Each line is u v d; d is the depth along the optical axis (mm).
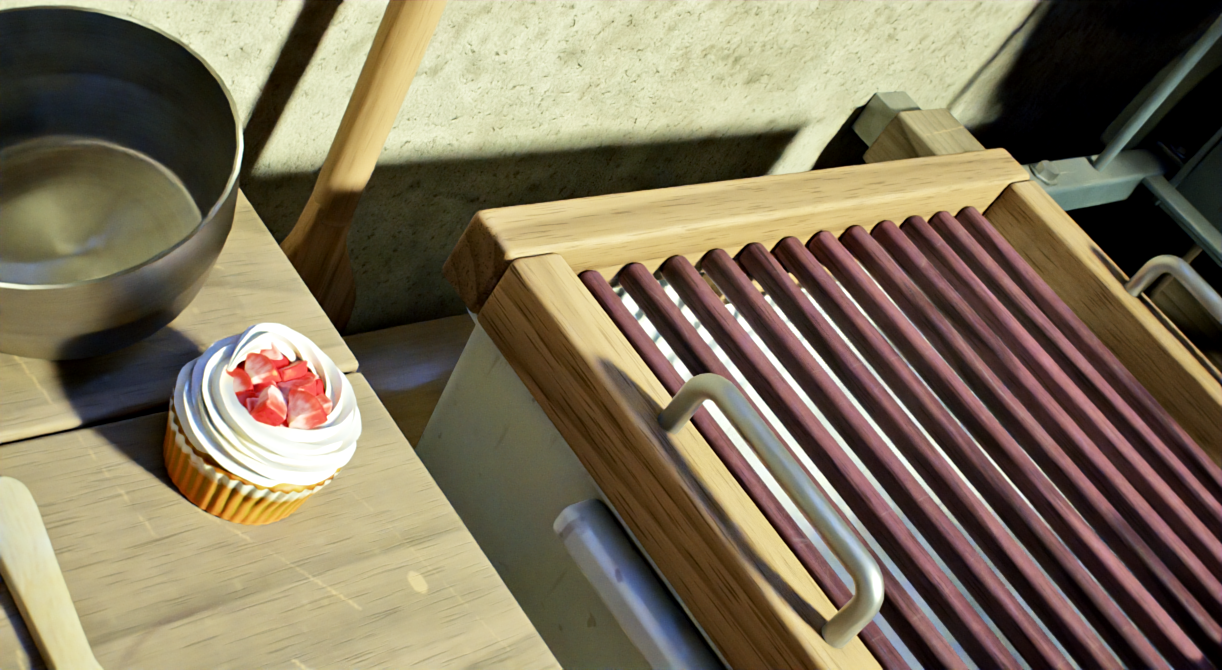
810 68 1075
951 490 756
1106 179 1165
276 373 546
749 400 719
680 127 1031
